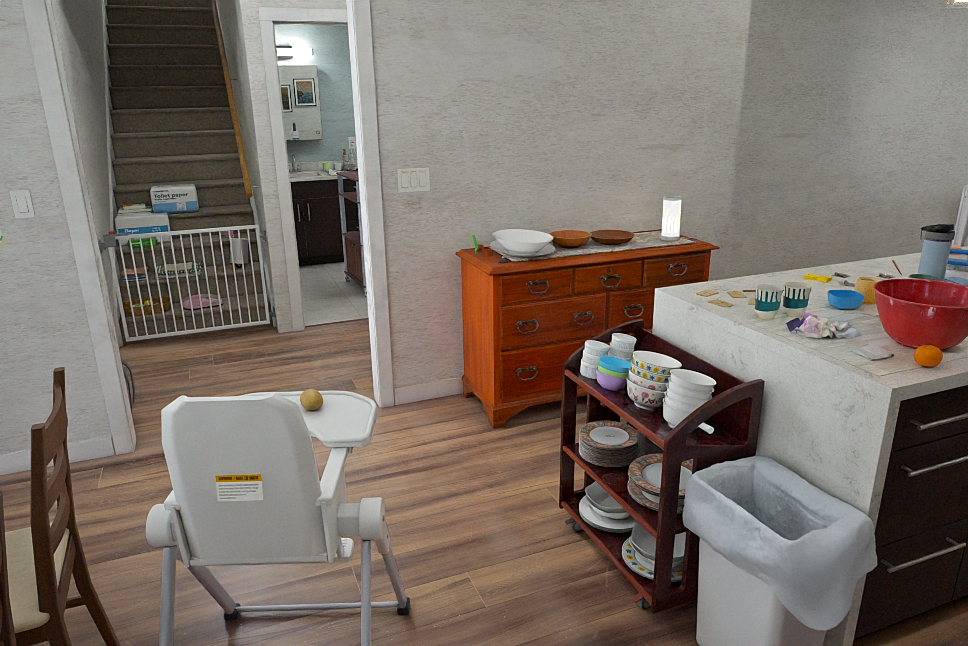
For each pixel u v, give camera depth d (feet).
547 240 11.465
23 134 9.178
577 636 7.101
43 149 9.310
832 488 6.231
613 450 8.016
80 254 9.801
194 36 22.230
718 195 13.702
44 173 9.395
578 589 7.766
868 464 5.838
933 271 7.684
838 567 5.499
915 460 6.101
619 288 11.589
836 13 14.748
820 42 14.814
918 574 6.663
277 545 5.353
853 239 16.902
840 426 6.057
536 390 11.561
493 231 12.122
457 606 7.537
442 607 7.526
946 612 7.350
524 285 10.888
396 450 10.815
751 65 14.337
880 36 15.371
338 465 5.640
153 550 8.534
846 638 6.347
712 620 6.670
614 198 12.837
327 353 14.848
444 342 12.403
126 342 15.531
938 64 16.256
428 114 11.097
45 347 10.025
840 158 15.983
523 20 11.222
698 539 7.054
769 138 15.059
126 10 22.048
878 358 6.078
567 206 12.520
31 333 9.905
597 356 8.080
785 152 15.335
